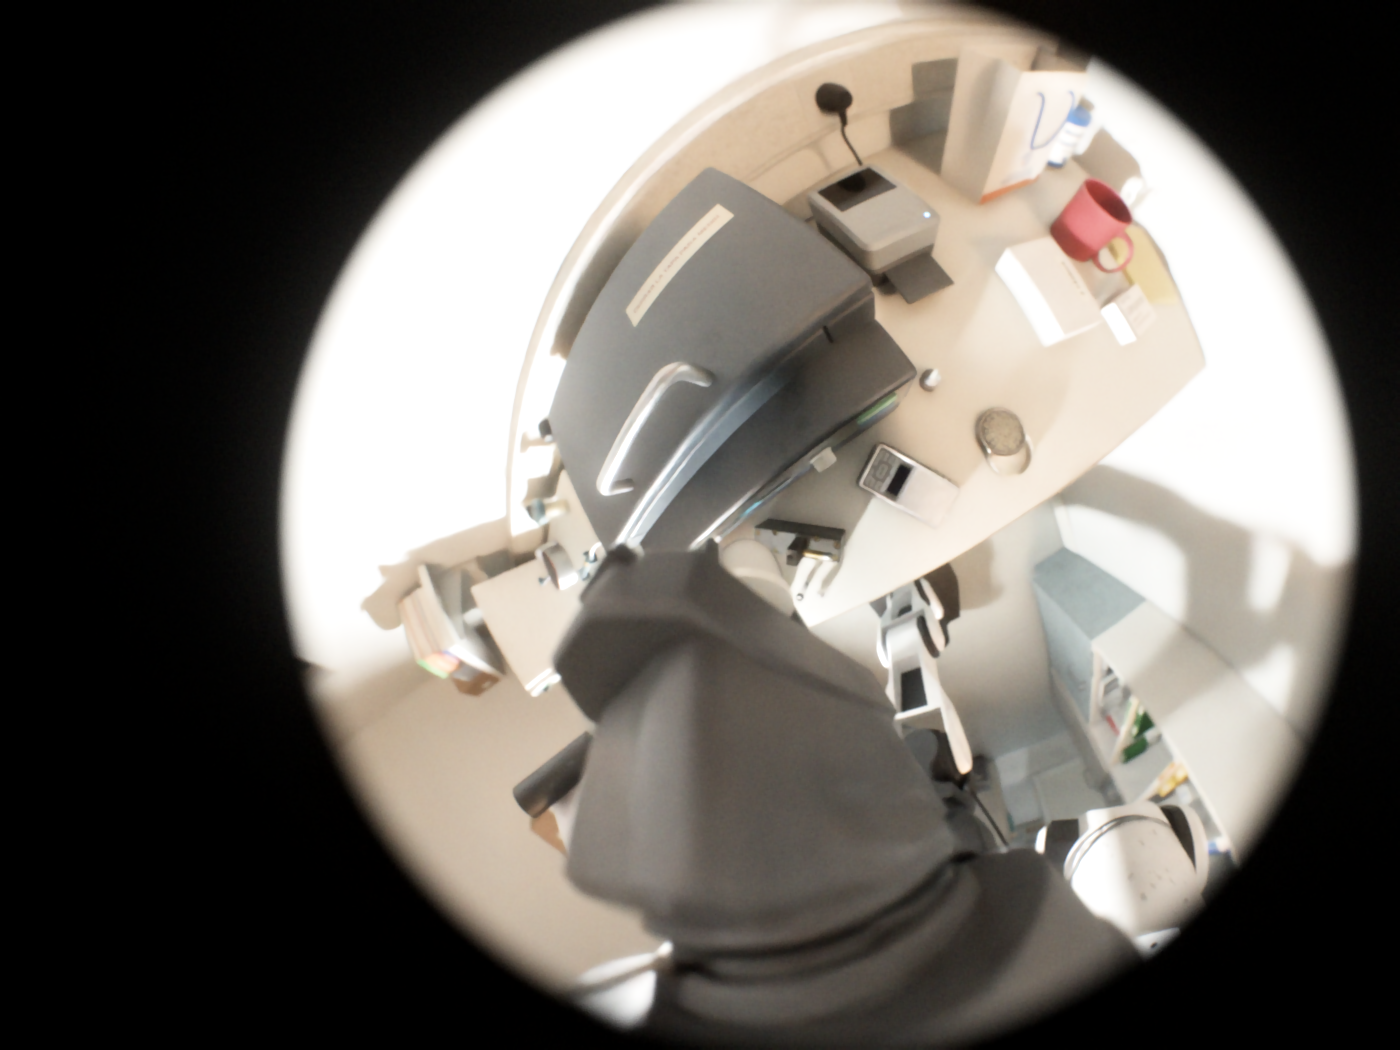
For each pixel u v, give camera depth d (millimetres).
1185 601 248
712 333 124
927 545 314
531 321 133
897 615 855
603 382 156
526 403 191
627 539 226
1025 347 203
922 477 272
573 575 378
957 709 1485
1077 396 198
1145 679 281
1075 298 129
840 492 323
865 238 151
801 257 98
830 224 161
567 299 134
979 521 286
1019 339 202
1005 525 277
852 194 130
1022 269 141
